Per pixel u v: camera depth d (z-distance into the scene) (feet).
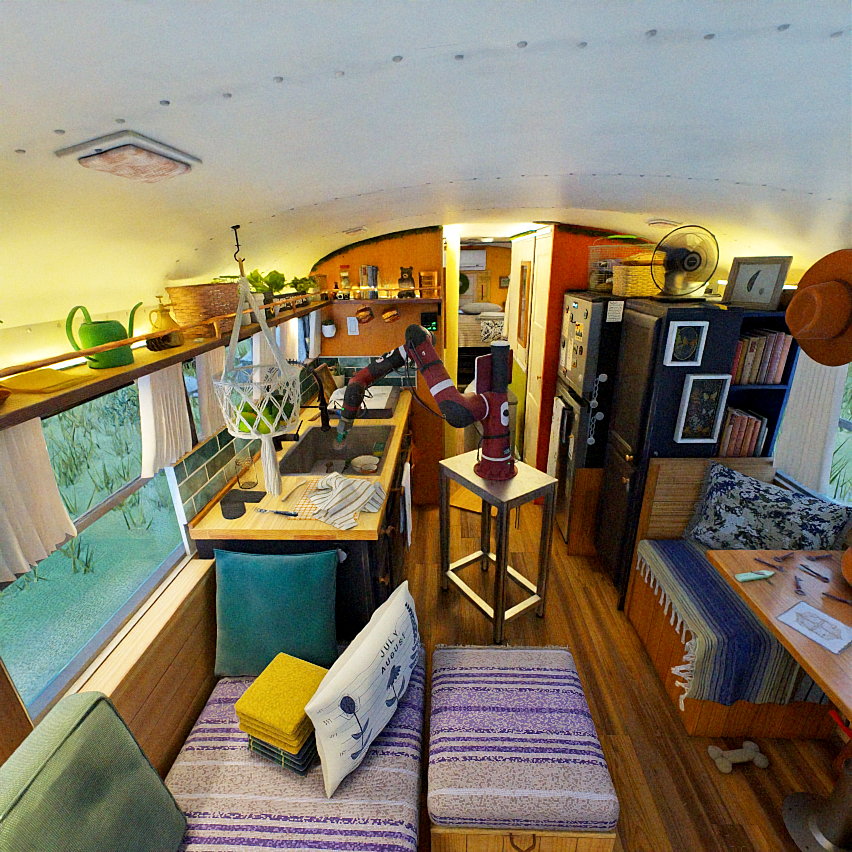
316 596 4.531
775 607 4.283
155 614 4.108
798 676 4.987
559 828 3.587
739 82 1.854
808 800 4.807
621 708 5.851
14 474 2.748
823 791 4.905
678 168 3.508
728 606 5.312
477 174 3.672
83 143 1.722
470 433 12.376
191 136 1.895
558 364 9.363
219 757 3.938
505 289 22.144
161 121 1.691
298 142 2.231
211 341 4.281
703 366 5.940
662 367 5.965
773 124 2.384
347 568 4.942
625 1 1.243
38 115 1.451
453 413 6.025
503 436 6.392
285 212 4.047
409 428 9.696
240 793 3.665
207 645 4.651
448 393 6.053
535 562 8.694
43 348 3.106
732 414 6.204
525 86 1.824
